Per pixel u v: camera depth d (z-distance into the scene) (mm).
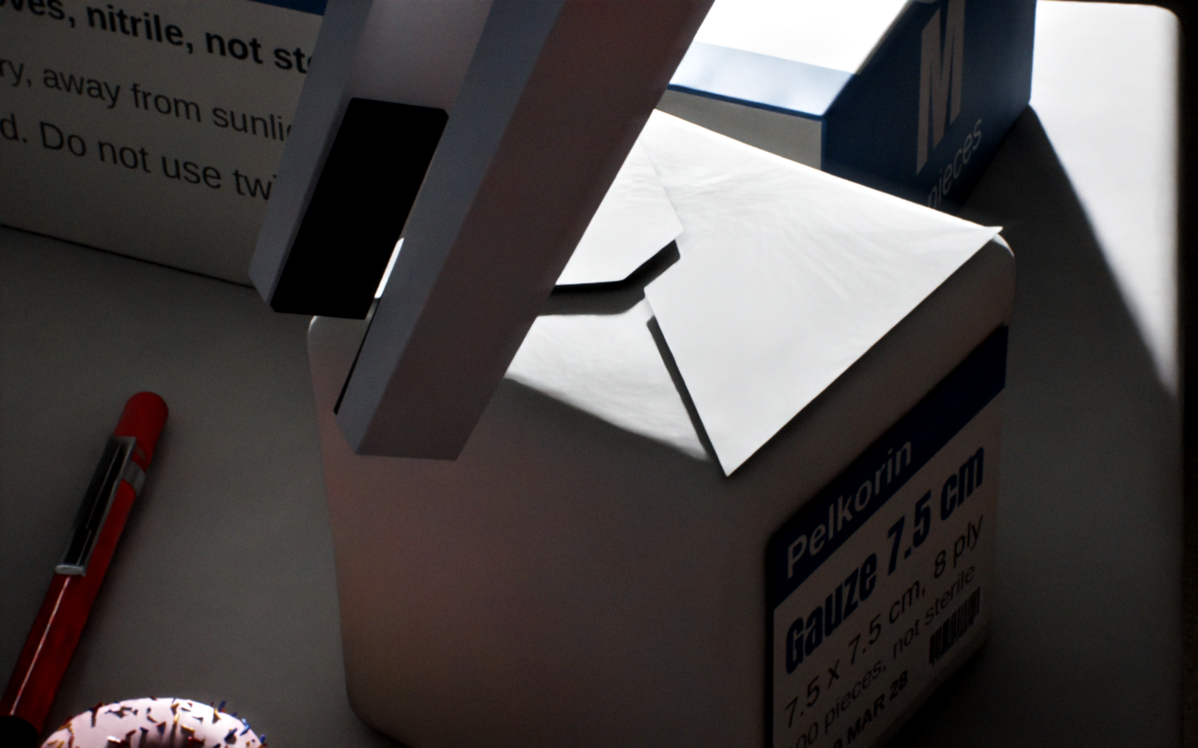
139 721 447
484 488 467
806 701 475
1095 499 567
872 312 468
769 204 494
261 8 586
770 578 453
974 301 478
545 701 485
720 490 441
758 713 466
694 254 481
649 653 463
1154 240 633
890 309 469
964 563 506
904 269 477
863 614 481
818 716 480
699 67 561
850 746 494
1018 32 652
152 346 614
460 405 390
